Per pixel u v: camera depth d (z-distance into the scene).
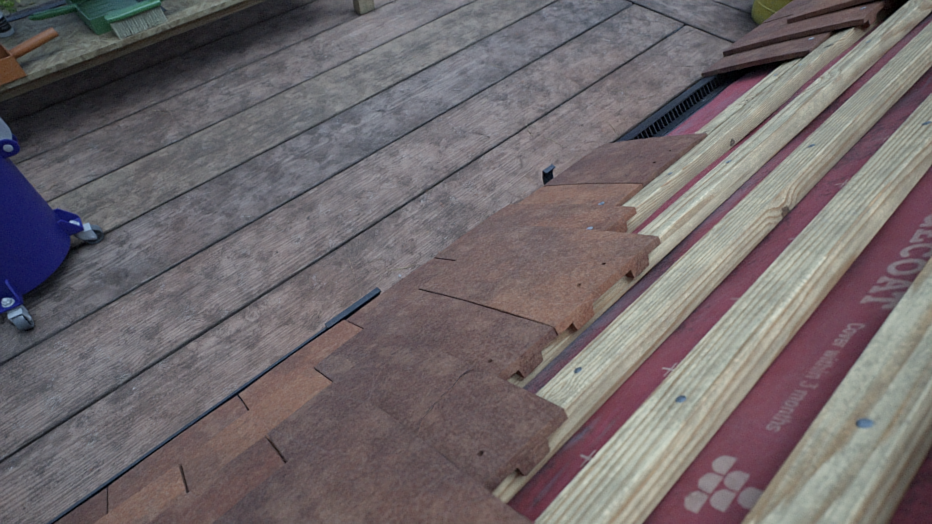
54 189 1.571
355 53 1.994
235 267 1.374
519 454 0.378
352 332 0.733
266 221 1.472
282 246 1.414
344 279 1.342
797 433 0.319
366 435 0.442
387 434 0.431
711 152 0.813
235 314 1.284
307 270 1.363
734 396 0.358
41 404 1.153
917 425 0.265
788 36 1.100
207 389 1.165
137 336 1.253
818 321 0.399
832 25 1.035
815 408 0.328
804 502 0.252
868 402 0.282
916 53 0.713
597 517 0.304
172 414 1.131
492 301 0.612
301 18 2.166
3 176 1.167
